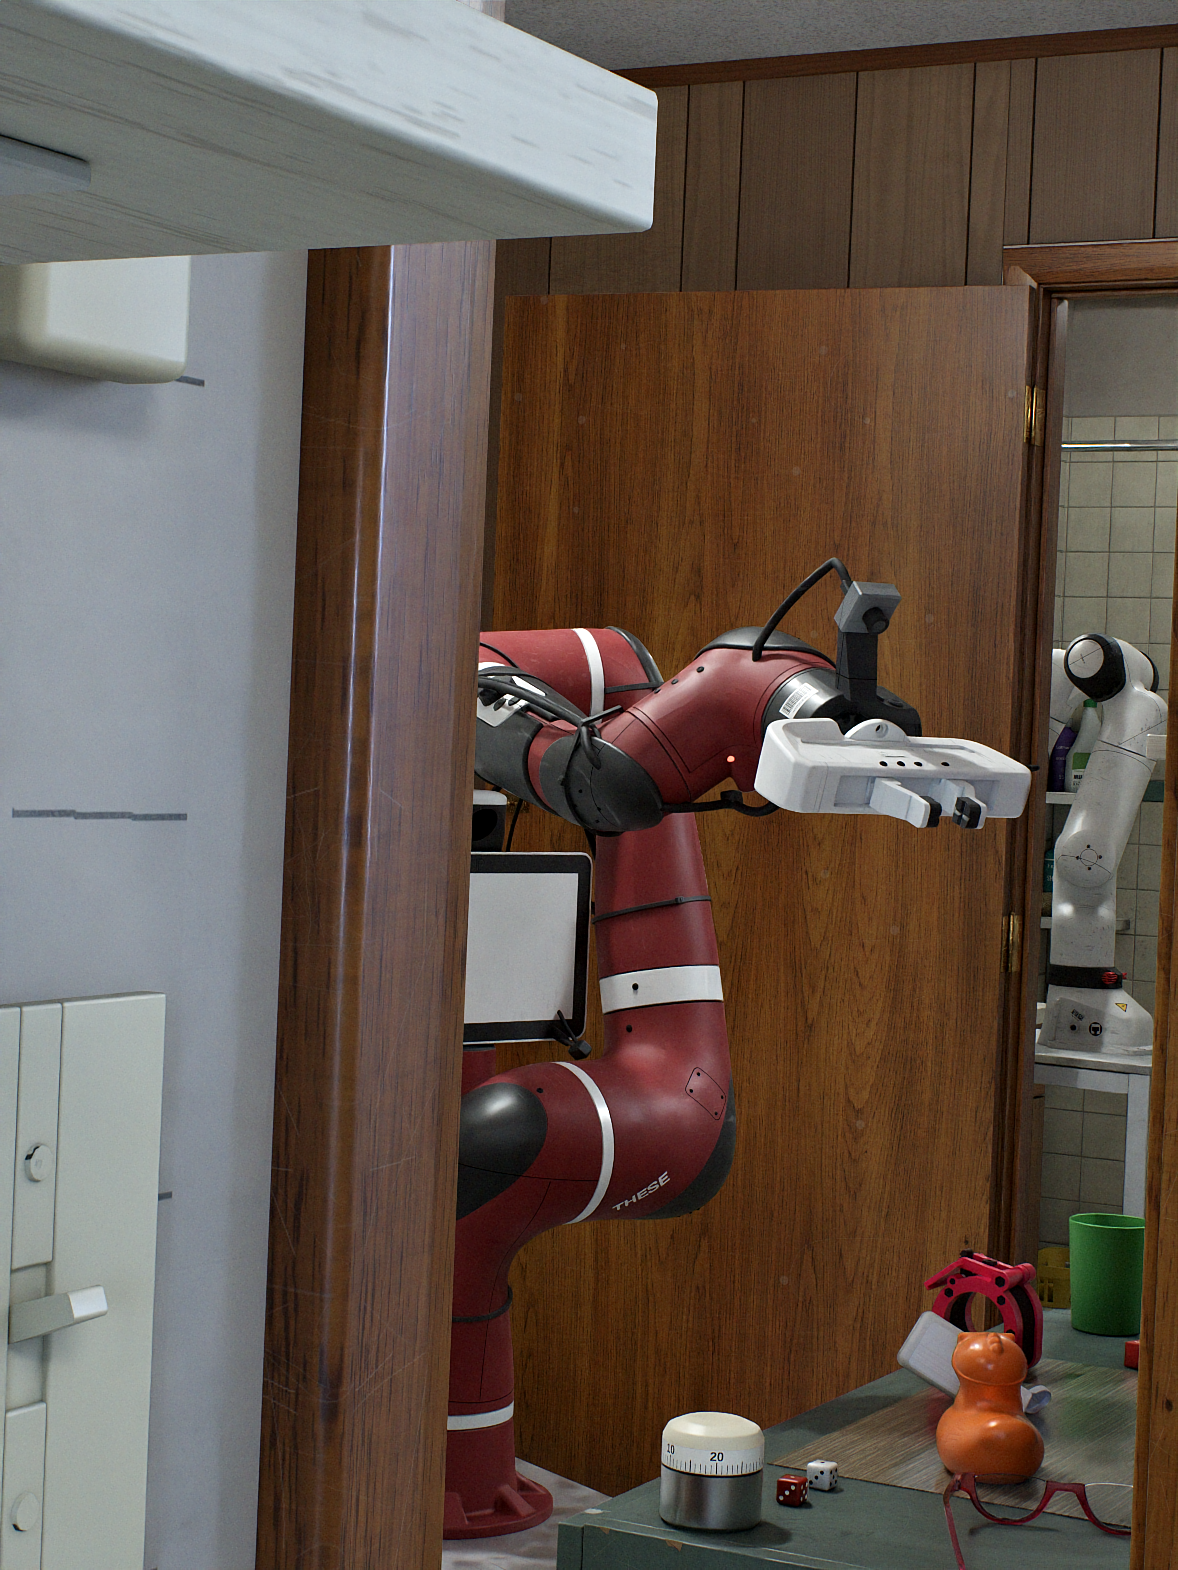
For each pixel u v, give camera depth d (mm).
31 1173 495
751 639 2169
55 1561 506
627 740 2148
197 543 539
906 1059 4593
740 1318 4700
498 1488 2435
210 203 321
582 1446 4807
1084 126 4529
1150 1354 1478
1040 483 4593
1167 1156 1469
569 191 311
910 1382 2178
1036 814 4611
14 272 473
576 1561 1759
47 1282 503
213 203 321
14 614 494
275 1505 567
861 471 4624
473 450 601
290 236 341
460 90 290
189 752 539
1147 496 7076
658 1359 4755
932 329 4580
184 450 534
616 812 2148
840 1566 1685
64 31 242
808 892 4657
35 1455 500
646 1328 4763
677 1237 4742
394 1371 584
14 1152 492
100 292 485
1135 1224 2428
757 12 4475
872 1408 2088
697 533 4732
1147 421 7077
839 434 4639
